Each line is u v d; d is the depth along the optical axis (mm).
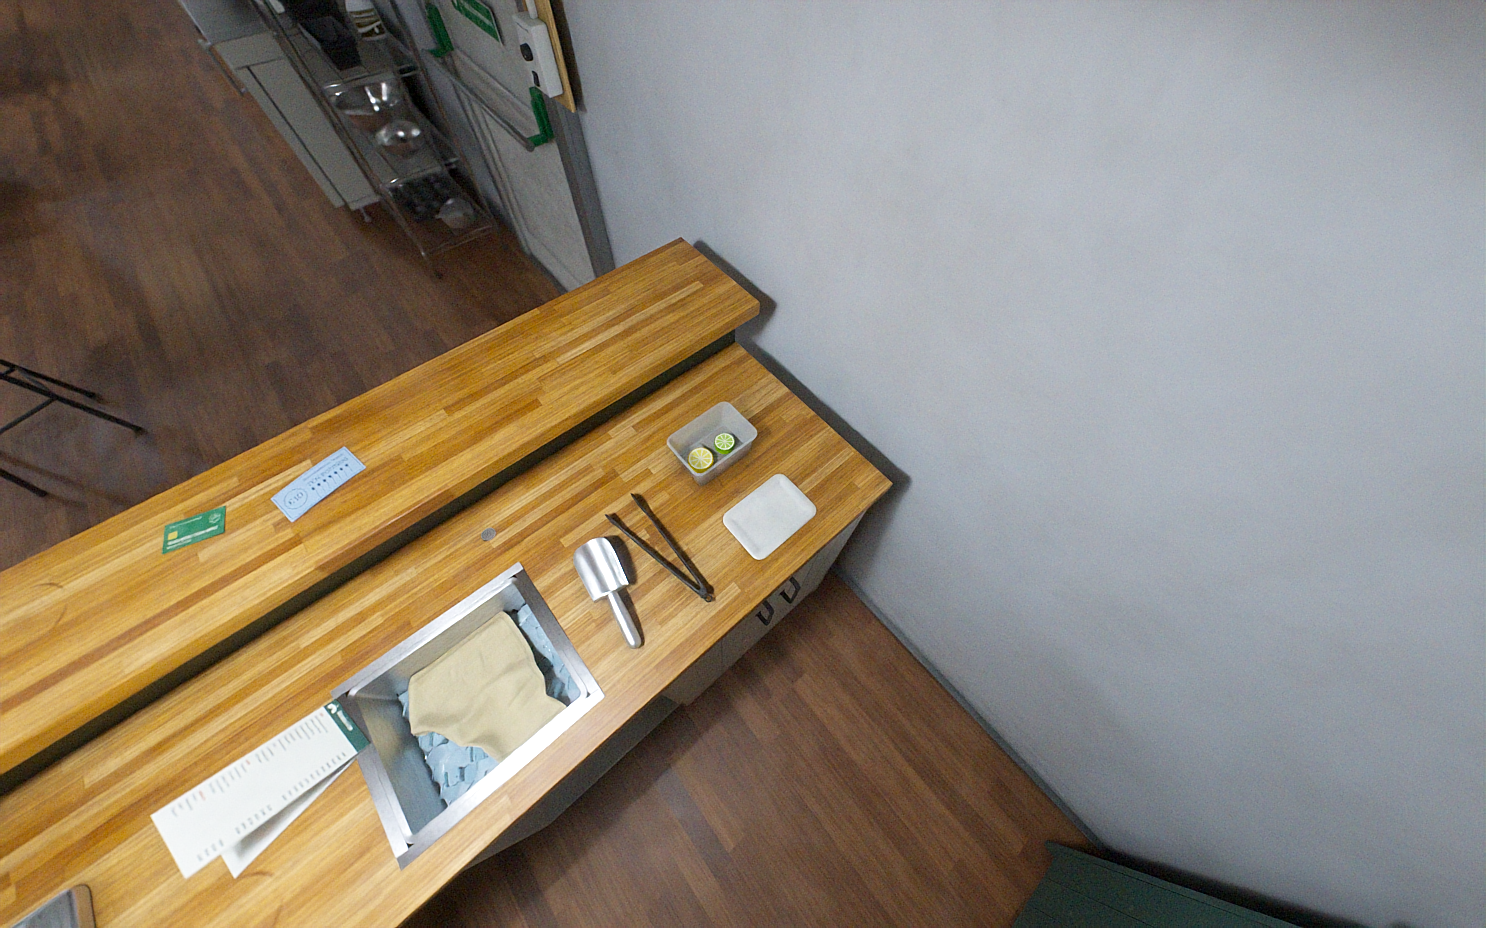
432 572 919
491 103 1903
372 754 769
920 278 840
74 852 699
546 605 893
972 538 1136
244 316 2448
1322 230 458
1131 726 1070
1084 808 1446
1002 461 930
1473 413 446
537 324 1035
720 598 912
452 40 1856
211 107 3438
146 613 716
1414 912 783
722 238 1242
